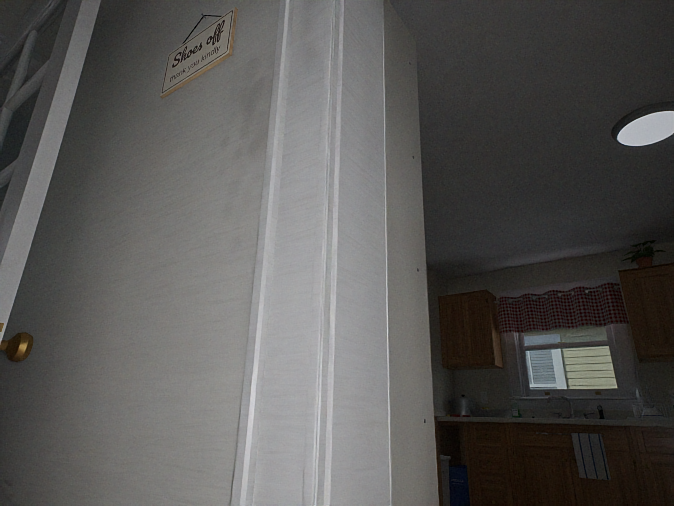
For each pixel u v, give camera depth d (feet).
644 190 10.526
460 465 14.169
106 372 2.508
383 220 2.246
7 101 4.099
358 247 1.952
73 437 2.490
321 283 1.701
